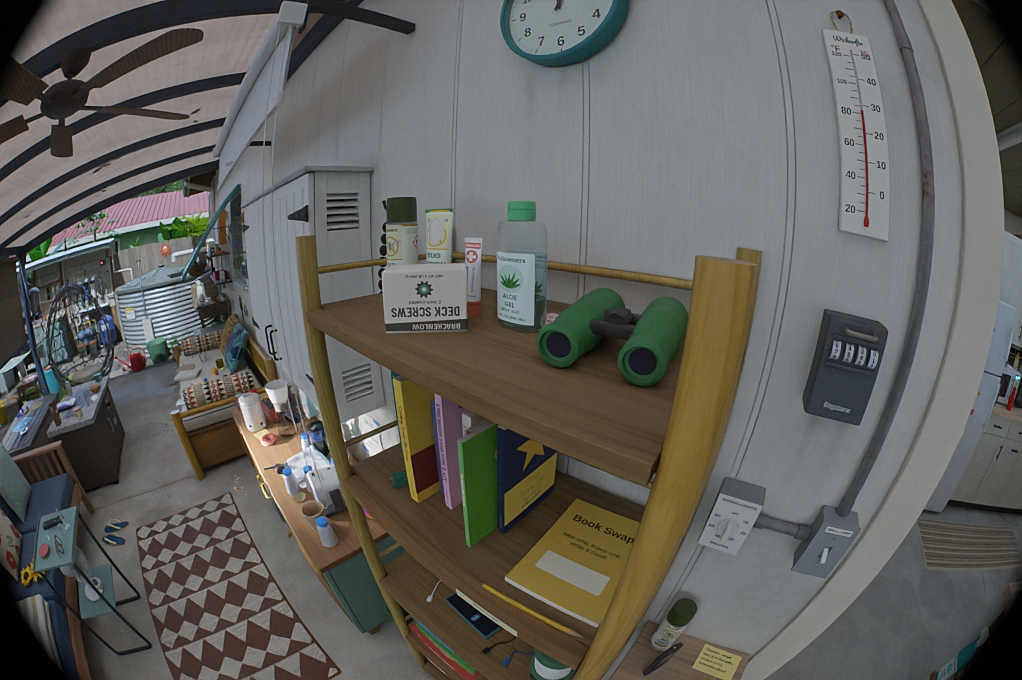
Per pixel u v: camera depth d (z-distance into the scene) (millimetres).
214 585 1039
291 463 1302
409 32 682
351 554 939
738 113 352
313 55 1086
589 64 461
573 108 501
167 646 537
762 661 401
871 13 153
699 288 161
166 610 728
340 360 946
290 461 1311
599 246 534
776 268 375
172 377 3139
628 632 237
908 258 244
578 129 506
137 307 3378
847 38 200
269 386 1486
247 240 1413
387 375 1048
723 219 407
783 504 403
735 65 330
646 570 207
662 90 407
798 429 383
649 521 202
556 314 515
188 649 603
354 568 963
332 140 1030
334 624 1088
